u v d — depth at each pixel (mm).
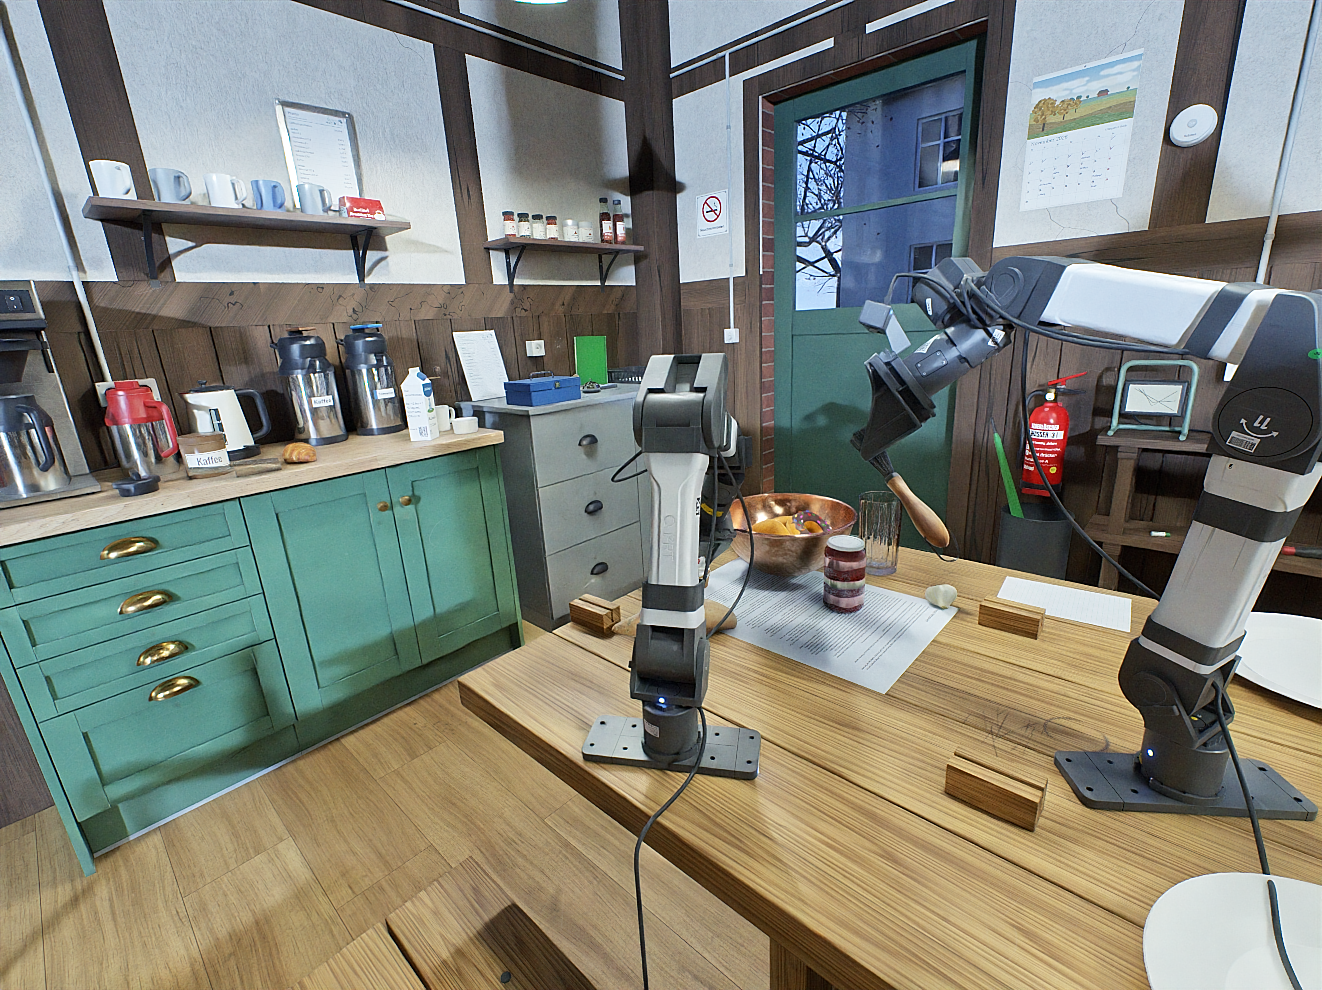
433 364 2505
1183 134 1793
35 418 1381
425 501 1967
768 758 666
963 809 584
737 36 2715
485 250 2592
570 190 2868
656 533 654
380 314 2317
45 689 1358
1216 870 508
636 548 2777
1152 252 1940
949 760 601
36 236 1630
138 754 1509
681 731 648
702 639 669
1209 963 427
